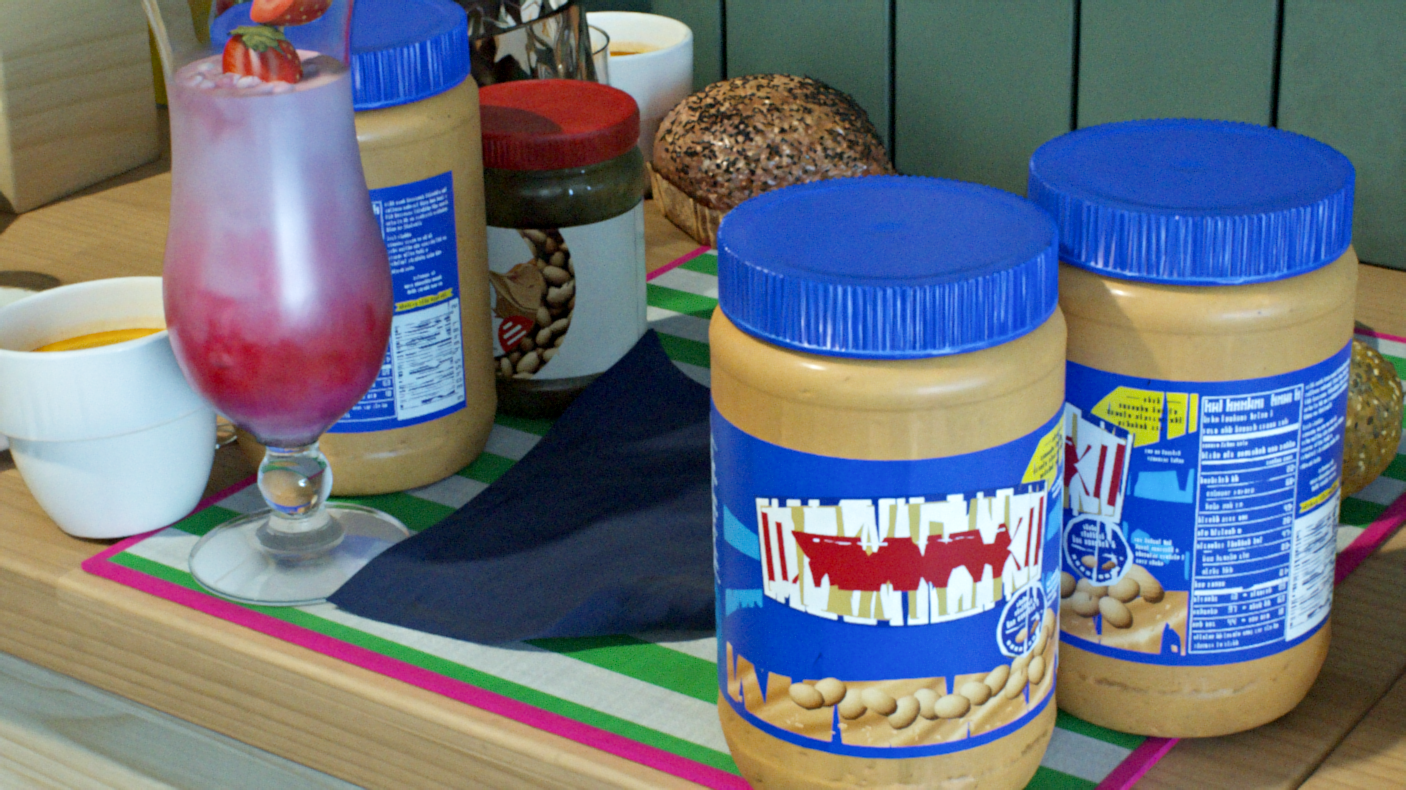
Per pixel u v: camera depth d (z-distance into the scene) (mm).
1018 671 732
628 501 946
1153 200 736
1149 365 737
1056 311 722
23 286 1175
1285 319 733
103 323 970
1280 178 751
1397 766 778
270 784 929
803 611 717
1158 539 756
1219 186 746
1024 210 730
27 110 1255
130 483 917
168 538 930
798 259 700
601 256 994
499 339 1004
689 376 1053
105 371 895
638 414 1013
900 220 726
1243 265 726
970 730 729
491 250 991
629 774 785
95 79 1289
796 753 736
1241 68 1159
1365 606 870
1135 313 733
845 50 1275
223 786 945
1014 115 1233
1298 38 1139
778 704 734
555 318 996
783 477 706
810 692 726
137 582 900
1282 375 740
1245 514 753
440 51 910
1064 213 743
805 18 1282
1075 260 743
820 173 1180
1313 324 740
